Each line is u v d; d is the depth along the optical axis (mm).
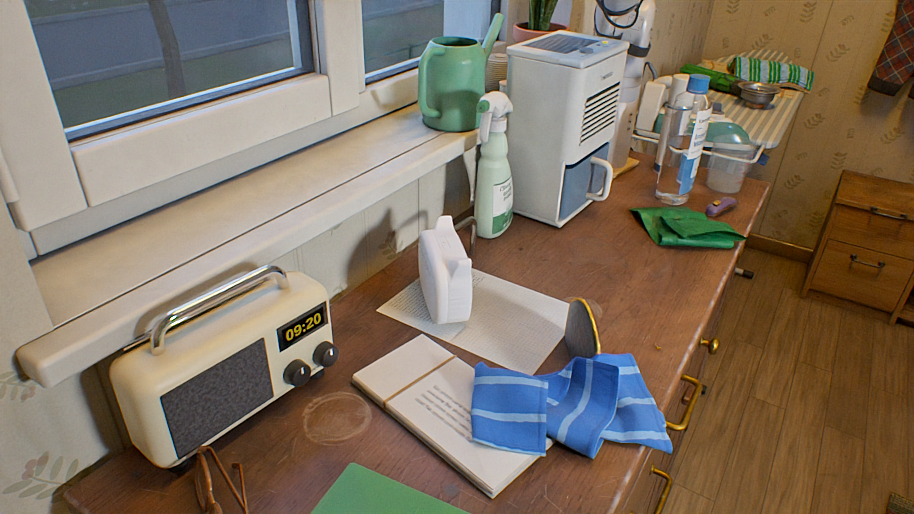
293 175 840
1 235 486
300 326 657
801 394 1958
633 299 890
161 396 546
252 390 631
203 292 627
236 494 554
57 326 549
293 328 649
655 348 796
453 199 1099
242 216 734
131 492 587
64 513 611
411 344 767
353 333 802
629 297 894
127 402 550
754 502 1605
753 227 2725
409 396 690
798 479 1673
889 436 1817
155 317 587
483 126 912
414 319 831
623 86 1186
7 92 547
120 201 692
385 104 1047
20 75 552
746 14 2393
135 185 678
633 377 705
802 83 1855
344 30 881
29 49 552
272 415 676
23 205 586
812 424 1848
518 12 1349
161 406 551
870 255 2225
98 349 545
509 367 755
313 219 739
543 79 960
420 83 917
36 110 571
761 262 2651
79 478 613
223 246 674
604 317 850
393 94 1058
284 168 859
